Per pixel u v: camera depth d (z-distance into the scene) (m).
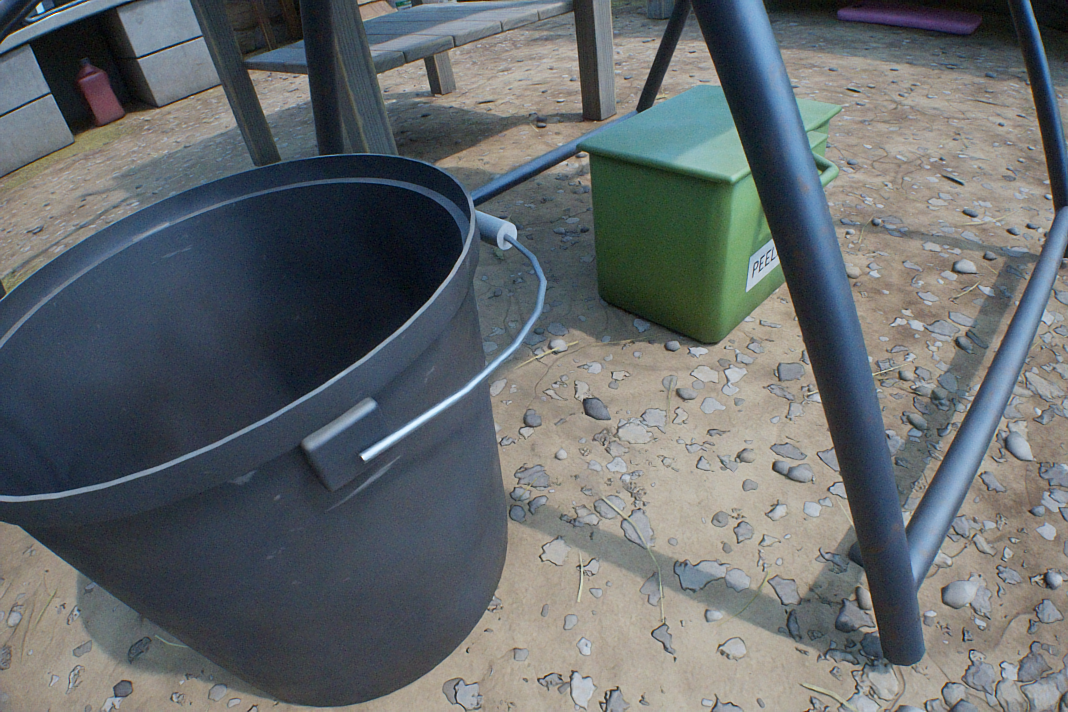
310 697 0.329
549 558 0.412
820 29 1.532
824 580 0.368
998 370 0.388
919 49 1.303
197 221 0.379
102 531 0.189
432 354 0.237
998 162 0.790
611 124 0.885
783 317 0.582
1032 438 0.420
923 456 0.428
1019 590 0.335
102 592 0.438
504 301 0.679
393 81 1.670
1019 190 0.720
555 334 0.616
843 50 1.342
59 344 0.322
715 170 0.450
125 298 0.362
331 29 0.423
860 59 1.268
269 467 0.195
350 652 0.294
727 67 0.203
